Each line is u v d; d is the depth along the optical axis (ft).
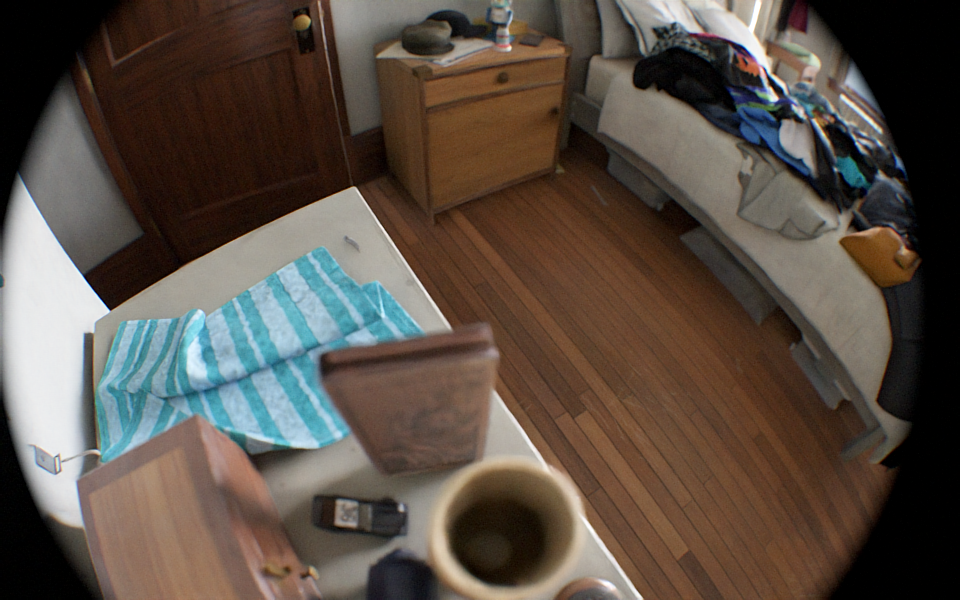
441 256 5.506
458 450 1.083
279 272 1.631
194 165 4.447
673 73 4.337
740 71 3.817
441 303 5.075
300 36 3.644
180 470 0.798
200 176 4.612
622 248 5.600
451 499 0.646
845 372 3.401
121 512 0.705
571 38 5.265
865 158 3.740
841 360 3.239
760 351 4.595
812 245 3.276
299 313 1.444
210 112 3.985
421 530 1.096
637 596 0.942
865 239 2.642
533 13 5.468
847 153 3.930
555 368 4.566
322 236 1.764
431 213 5.649
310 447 1.177
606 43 5.202
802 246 3.402
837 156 3.625
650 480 3.780
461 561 0.938
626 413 4.227
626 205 6.140
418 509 1.132
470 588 0.540
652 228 5.855
